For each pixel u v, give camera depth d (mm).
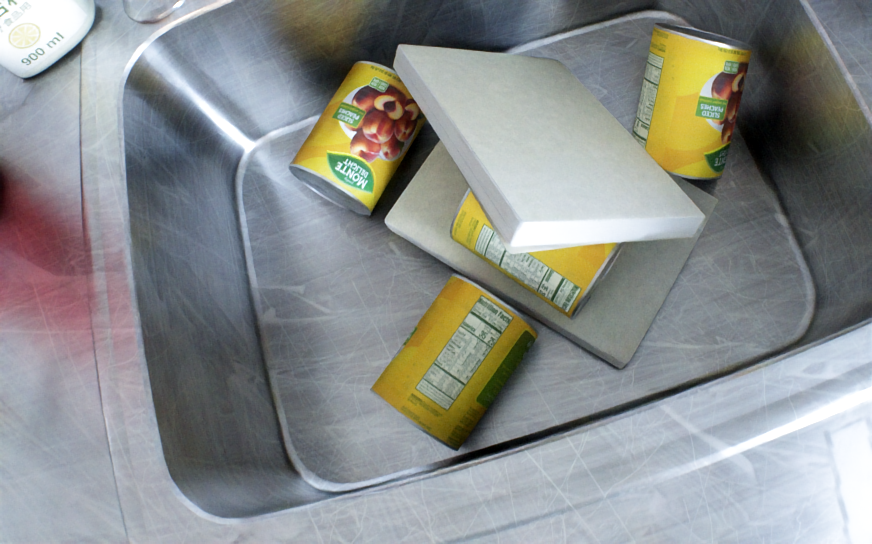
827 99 427
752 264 541
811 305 521
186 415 433
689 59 481
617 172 481
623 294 525
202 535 369
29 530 387
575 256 461
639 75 605
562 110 529
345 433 550
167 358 436
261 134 639
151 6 489
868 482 326
